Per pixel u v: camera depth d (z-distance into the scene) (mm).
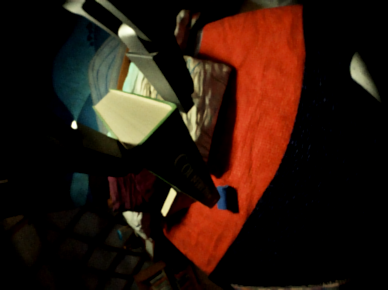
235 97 417
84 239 851
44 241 585
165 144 64
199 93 380
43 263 493
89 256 883
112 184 499
